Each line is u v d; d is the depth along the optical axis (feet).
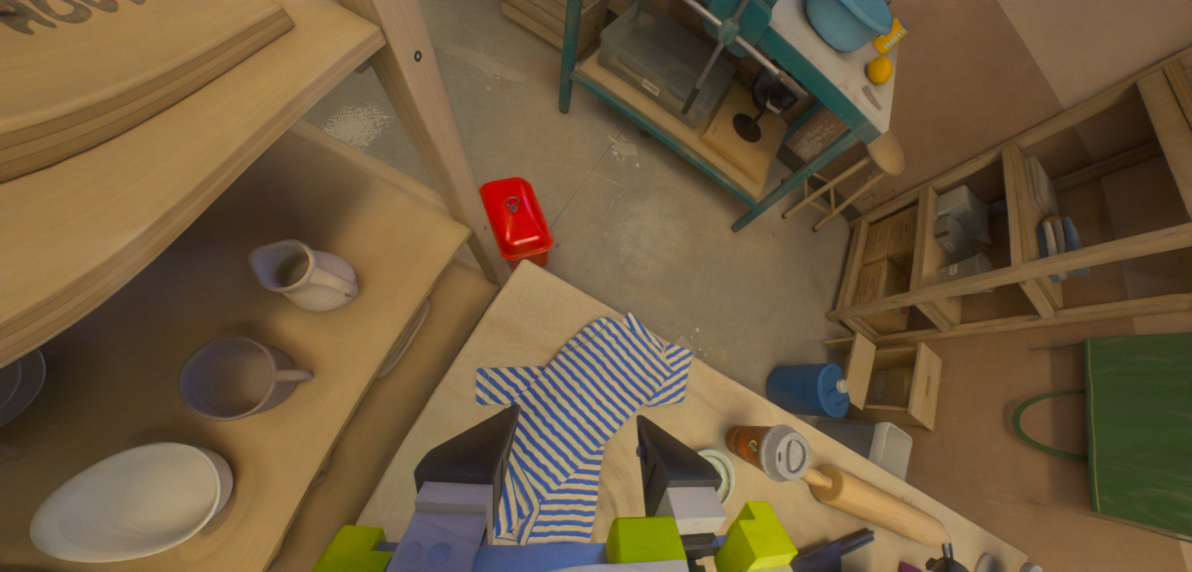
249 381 1.025
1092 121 3.235
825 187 5.016
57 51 0.346
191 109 0.406
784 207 5.971
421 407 2.061
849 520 1.779
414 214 1.366
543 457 1.204
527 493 1.161
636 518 0.312
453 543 0.265
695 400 1.523
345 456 1.848
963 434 3.865
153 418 0.919
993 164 4.261
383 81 0.692
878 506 1.590
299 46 0.475
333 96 3.423
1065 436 2.878
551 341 1.323
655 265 4.727
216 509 0.864
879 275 5.400
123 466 0.808
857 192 5.040
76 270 0.343
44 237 0.339
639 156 4.935
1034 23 2.837
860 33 2.481
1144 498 2.130
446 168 1.012
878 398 5.363
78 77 0.347
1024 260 3.076
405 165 3.660
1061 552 2.511
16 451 0.821
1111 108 3.078
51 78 0.341
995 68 3.303
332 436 1.133
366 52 0.540
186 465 0.912
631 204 4.742
